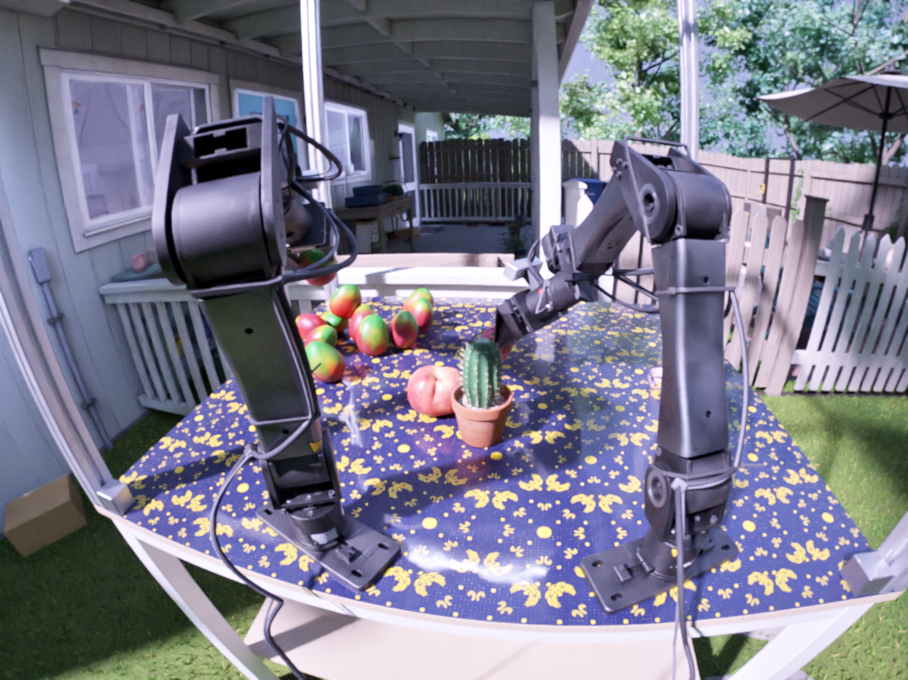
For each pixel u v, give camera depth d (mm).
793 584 296
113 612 929
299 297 1471
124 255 1867
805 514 375
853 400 1762
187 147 217
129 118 1733
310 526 394
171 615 971
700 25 10645
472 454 579
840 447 1428
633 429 599
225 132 223
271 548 420
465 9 1914
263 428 340
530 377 773
